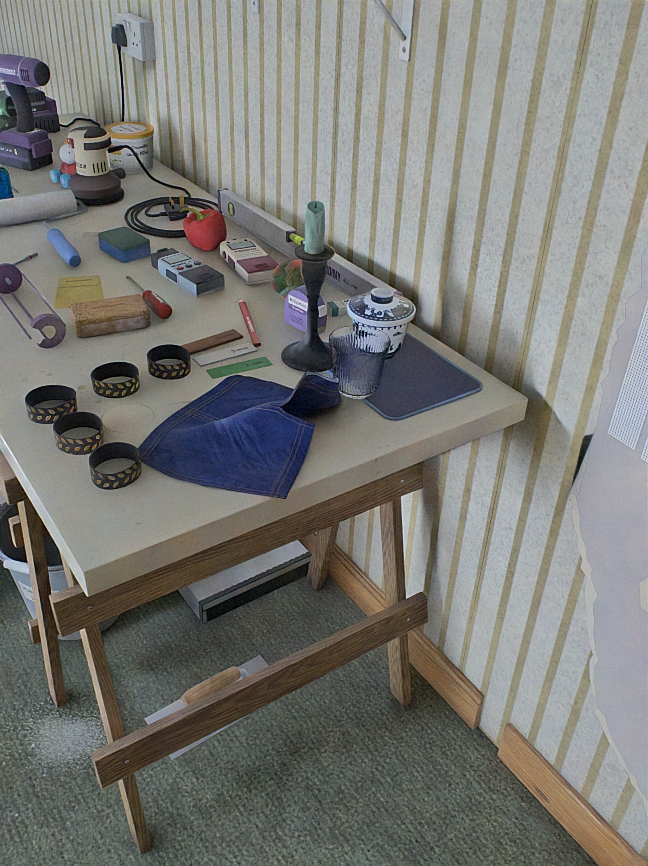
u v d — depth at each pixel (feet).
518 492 4.500
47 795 5.057
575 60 3.395
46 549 6.335
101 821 4.933
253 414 3.591
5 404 3.852
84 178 5.938
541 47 3.516
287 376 4.138
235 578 6.325
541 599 4.606
